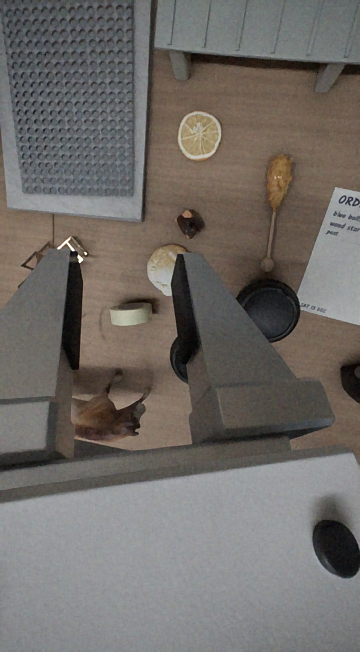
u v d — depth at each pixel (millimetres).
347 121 320
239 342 77
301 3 254
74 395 462
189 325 80
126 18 318
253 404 65
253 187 350
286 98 323
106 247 395
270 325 283
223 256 375
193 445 62
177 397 436
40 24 331
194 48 273
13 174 377
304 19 257
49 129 357
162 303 403
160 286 385
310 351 389
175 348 300
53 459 59
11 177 378
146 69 326
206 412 69
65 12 325
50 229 400
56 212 383
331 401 402
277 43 263
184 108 340
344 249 351
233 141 341
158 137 351
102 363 440
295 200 347
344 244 350
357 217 340
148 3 312
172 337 413
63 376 71
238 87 327
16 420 55
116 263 398
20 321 70
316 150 331
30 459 53
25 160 370
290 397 68
